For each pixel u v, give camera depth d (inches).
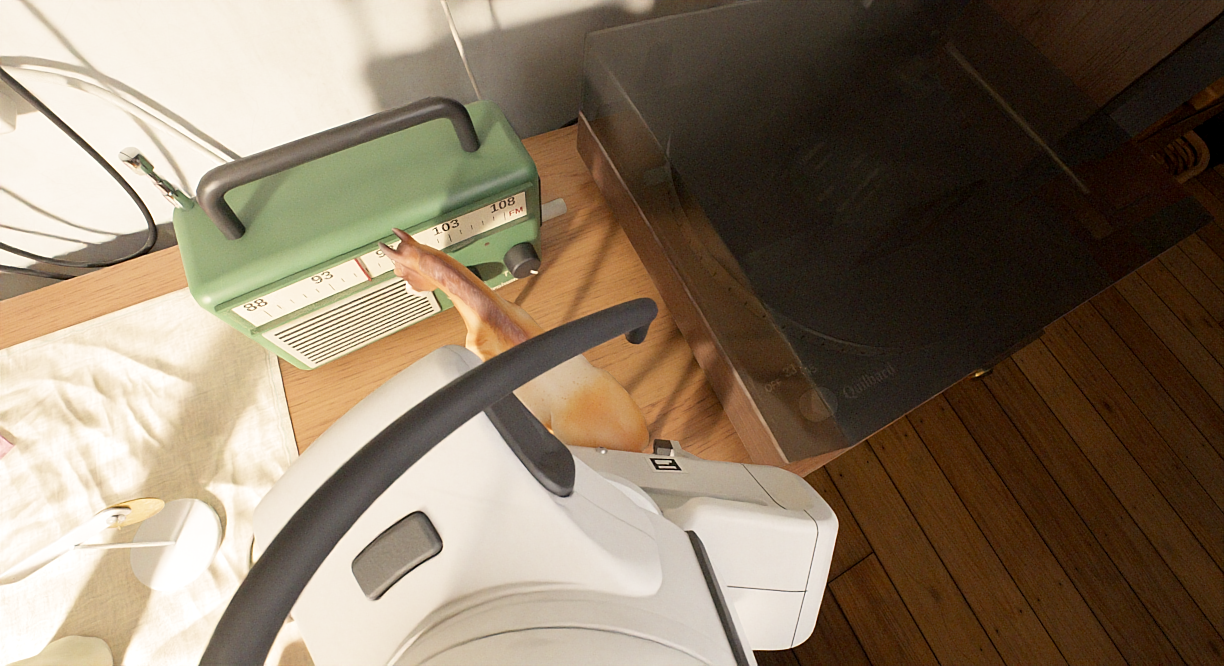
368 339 13.63
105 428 12.73
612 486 4.41
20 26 10.50
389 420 3.58
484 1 15.28
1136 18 15.08
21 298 13.93
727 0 19.72
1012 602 34.31
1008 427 40.15
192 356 13.80
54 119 11.06
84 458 12.36
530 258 13.59
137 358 13.59
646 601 3.21
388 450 2.22
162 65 12.58
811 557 5.95
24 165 13.00
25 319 13.69
